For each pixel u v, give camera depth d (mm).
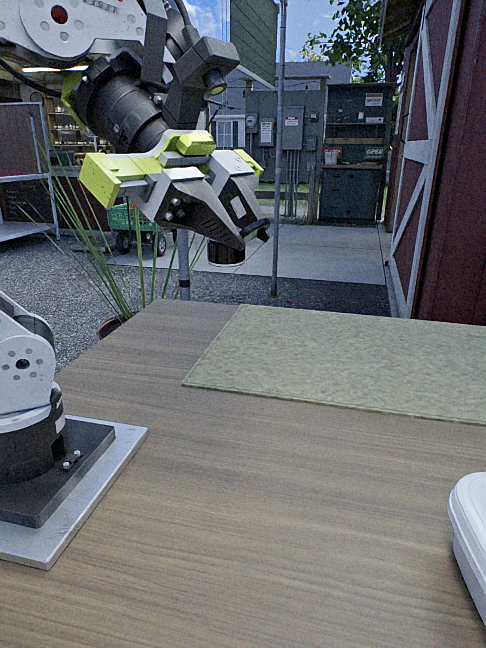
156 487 469
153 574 374
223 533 414
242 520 428
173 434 554
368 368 713
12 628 332
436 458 515
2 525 405
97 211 5893
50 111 8192
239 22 2172
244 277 4342
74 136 8486
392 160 6973
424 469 498
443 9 2831
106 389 654
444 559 390
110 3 339
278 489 467
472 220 2327
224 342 802
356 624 336
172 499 453
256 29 2491
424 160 2822
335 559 389
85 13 335
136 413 597
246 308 963
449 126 2443
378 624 336
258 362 730
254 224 341
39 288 3970
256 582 368
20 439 420
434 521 429
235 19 2107
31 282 4126
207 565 382
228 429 565
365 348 783
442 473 492
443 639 327
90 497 438
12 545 385
